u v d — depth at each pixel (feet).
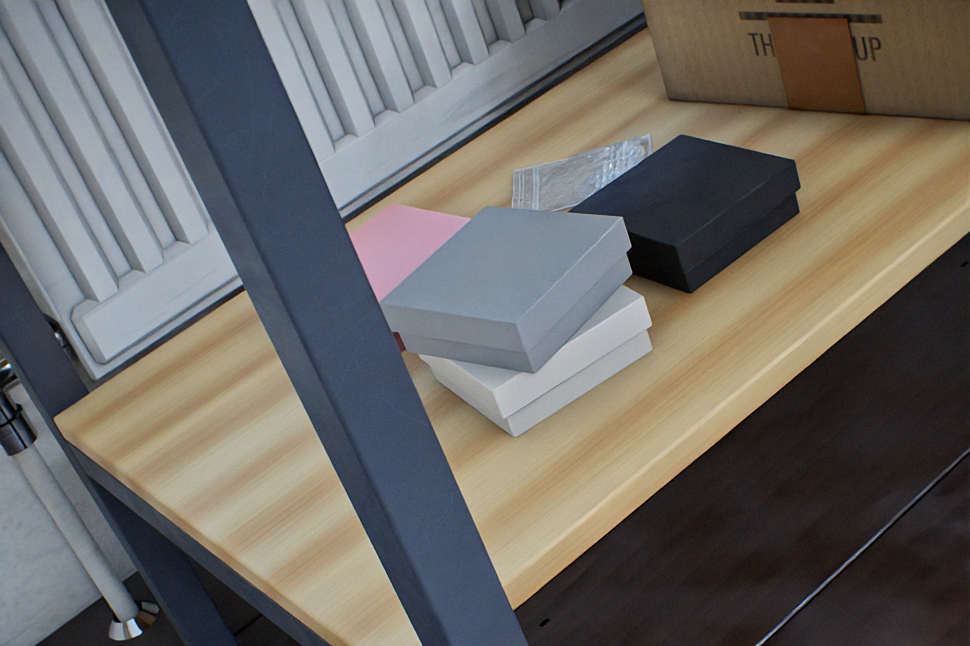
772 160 2.271
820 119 2.533
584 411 2.063
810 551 2.748
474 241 2.160
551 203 2.595
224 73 1.146
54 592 3.271
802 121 2.547
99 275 2.841
